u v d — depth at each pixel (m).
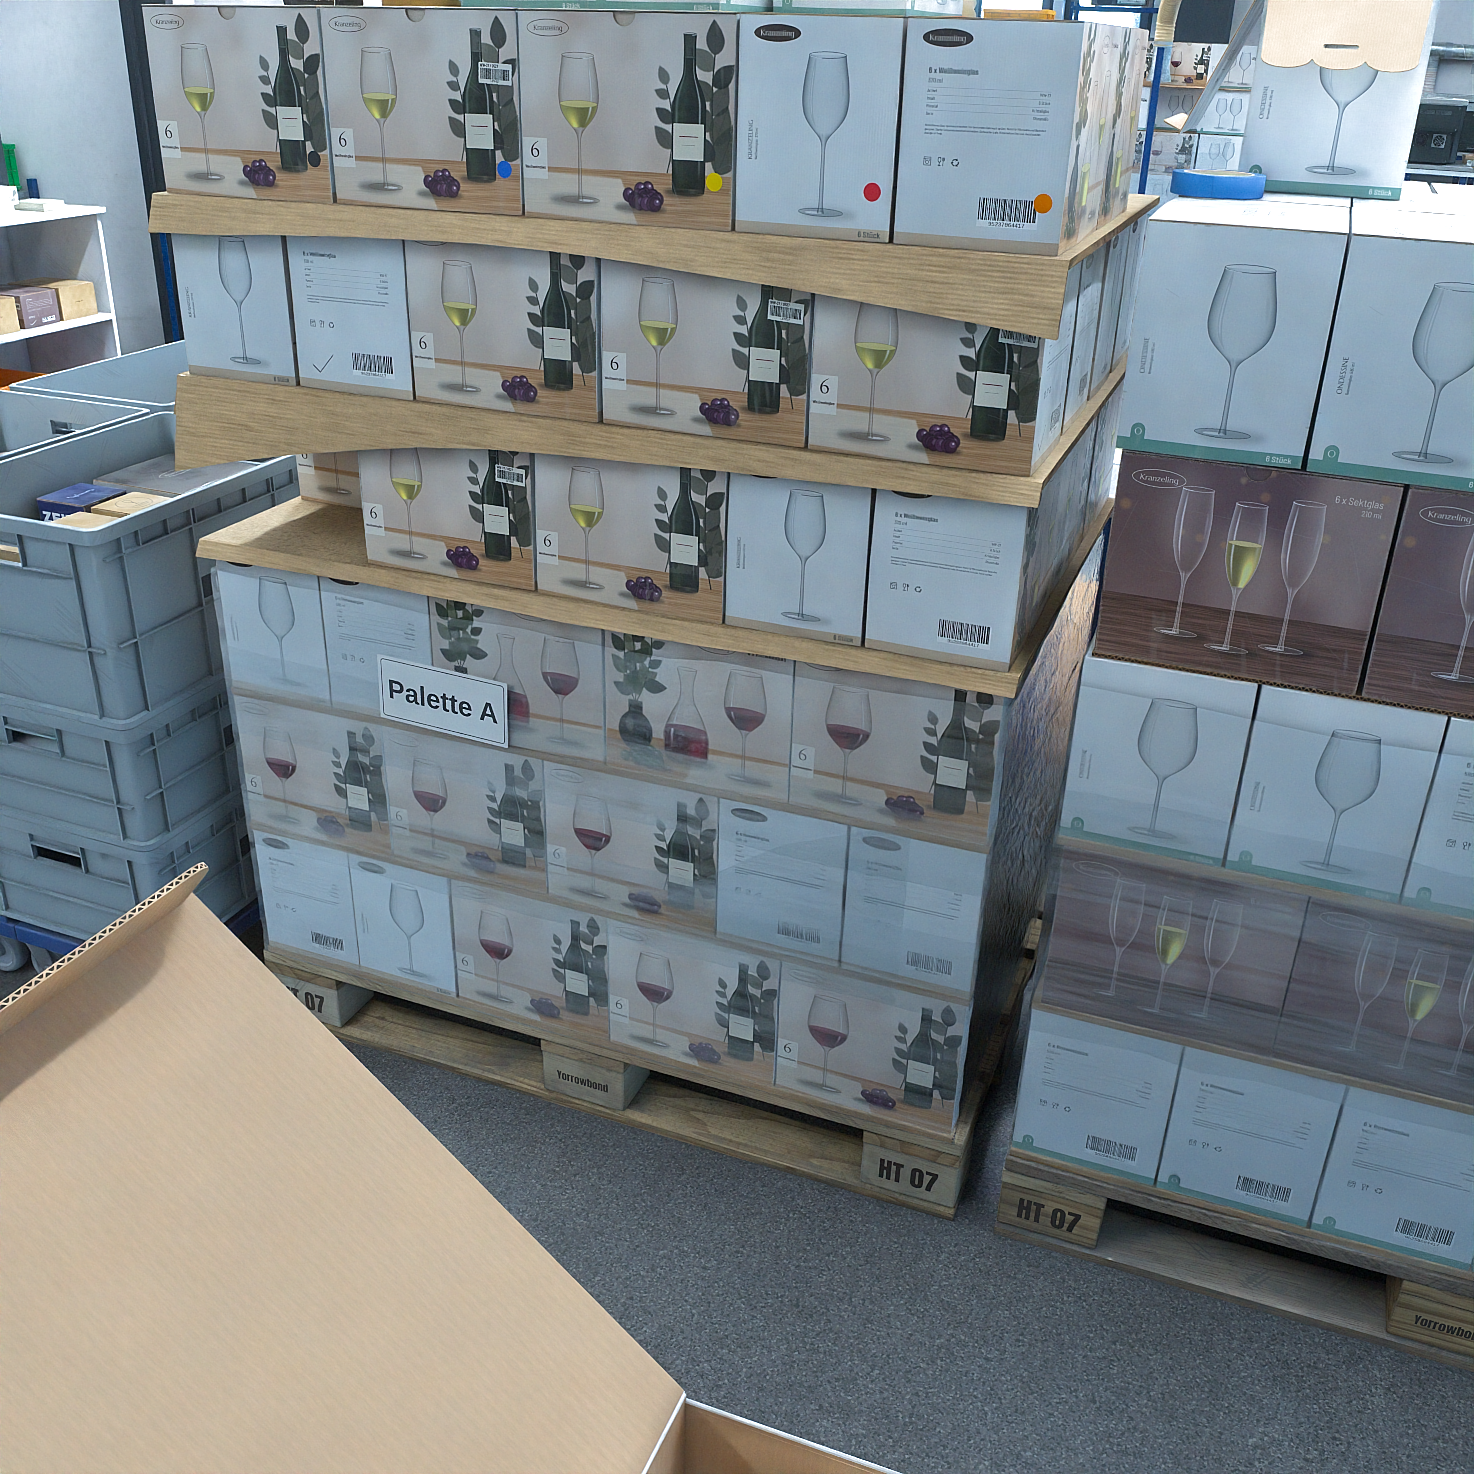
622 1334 0.387
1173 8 7.905
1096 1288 1.975
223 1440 0.306
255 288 1.876
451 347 1.804
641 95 1.585
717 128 1.569
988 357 1.561
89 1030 0.340
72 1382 0.293
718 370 1.685
